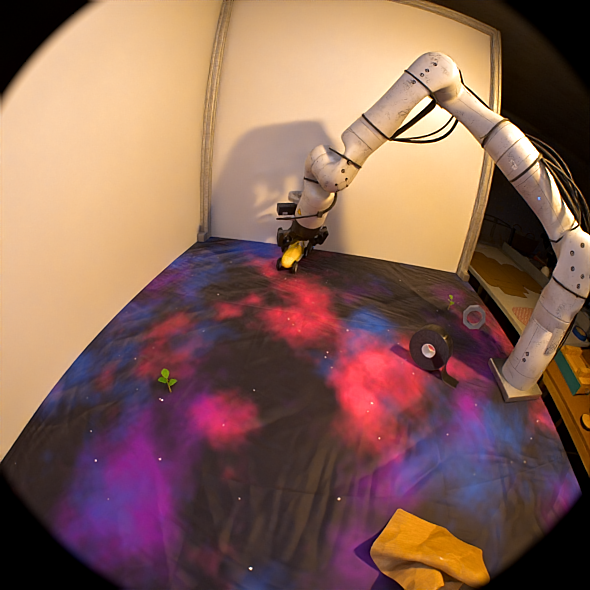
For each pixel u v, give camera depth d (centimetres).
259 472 28.8
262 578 15.6
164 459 27.6
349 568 17.1
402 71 61.0
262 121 75.0
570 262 27.9
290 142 77.6
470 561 12.6
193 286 65.5
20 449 18.3
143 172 52.4
